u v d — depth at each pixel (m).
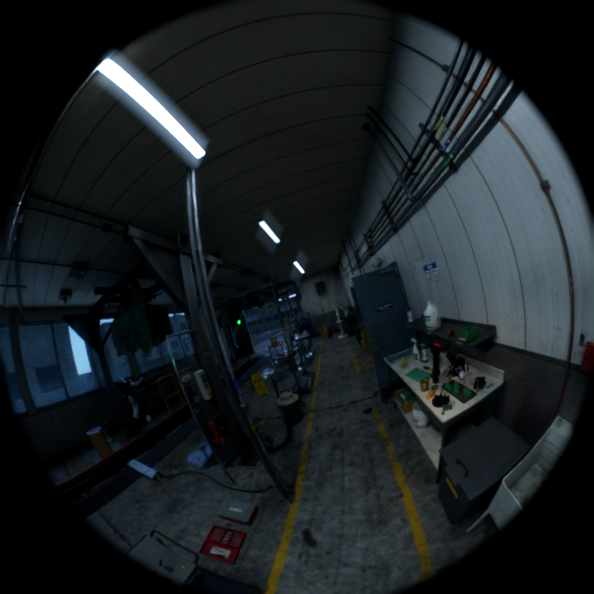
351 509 0.942
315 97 1.008
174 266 2.003
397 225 2.150
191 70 0.426
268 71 0.660
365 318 2.728
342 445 1.985
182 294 1.991
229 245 3.790
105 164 0.745
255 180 2.075
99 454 1.294
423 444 1.231
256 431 1.285
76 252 1.371
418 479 0.977
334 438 2.189
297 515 0.997
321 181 2.475
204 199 2.067
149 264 1.559
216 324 1.330
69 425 1.253
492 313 0.888
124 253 2.237
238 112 1.013
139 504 0.731
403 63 0.420
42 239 0.611
